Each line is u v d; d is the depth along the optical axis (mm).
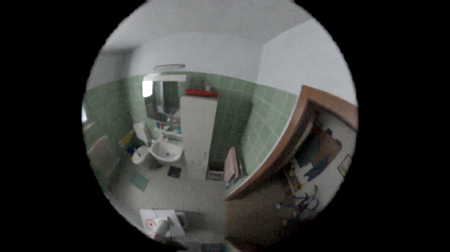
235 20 367
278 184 1429
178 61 822
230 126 1229
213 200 1120
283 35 311
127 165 972
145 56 695
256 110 873
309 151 961
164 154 1173
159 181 1143
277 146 448
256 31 461
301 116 296
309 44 132
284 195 1063
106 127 543
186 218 565
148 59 733
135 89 920
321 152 717
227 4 173
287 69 396
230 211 908
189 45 730
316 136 876
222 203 1076
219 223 642
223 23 443
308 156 943
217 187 1421
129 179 727
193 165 1195
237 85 972
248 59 821
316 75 172
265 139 619
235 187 916
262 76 789
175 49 735
